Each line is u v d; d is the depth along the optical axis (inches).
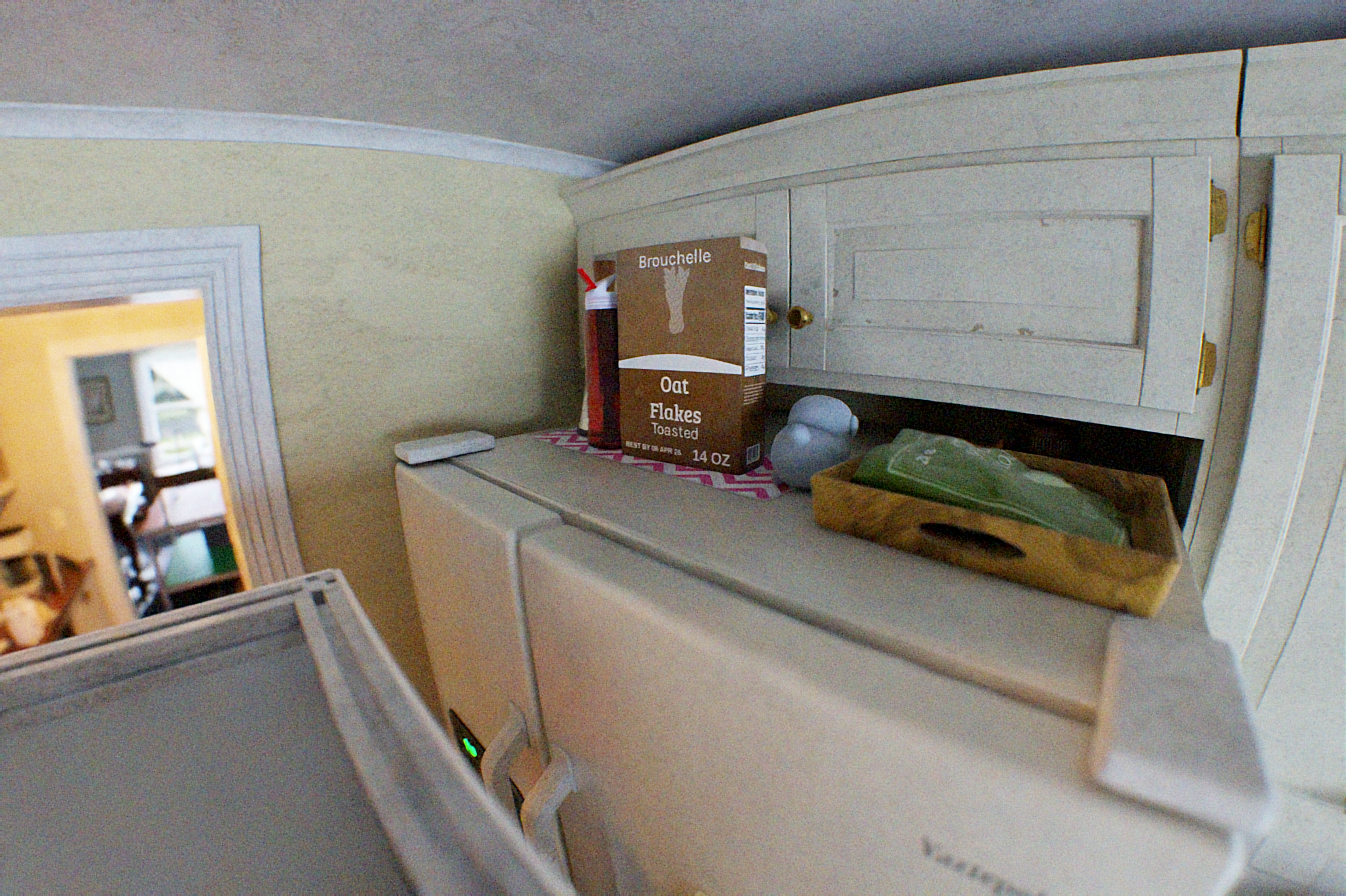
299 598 13.79
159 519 124.41
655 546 17.36
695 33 20.54
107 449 184.52
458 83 24.05
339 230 28.70
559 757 19.40
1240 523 14.39
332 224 28.29
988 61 20.04
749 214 28.82
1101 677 8.87
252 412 26.57
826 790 10.10
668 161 31.17
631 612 13.96
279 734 14.73
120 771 10.84
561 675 17.81
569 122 31.54
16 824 8.53
